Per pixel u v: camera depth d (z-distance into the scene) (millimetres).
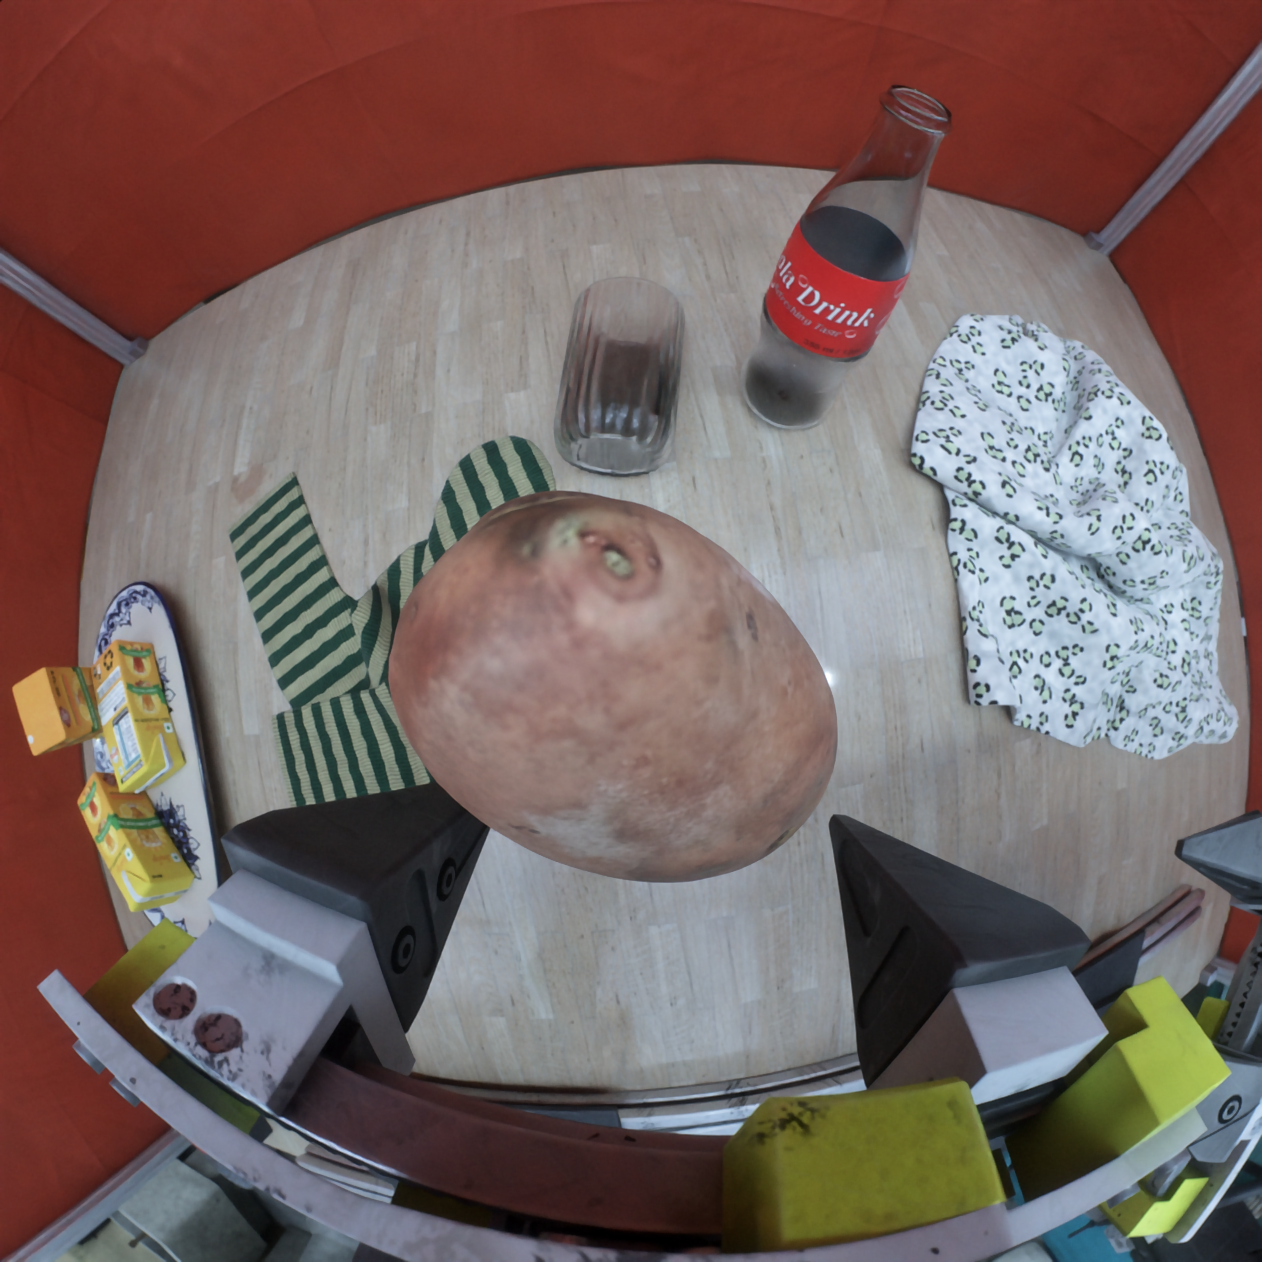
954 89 187
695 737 61
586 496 70
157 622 279
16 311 148
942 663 266
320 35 120
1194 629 240
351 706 266
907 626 269
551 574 55
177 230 224
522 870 263
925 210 305
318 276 316
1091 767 253
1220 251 143
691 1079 243
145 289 264
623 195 311
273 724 273
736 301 295
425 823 74
